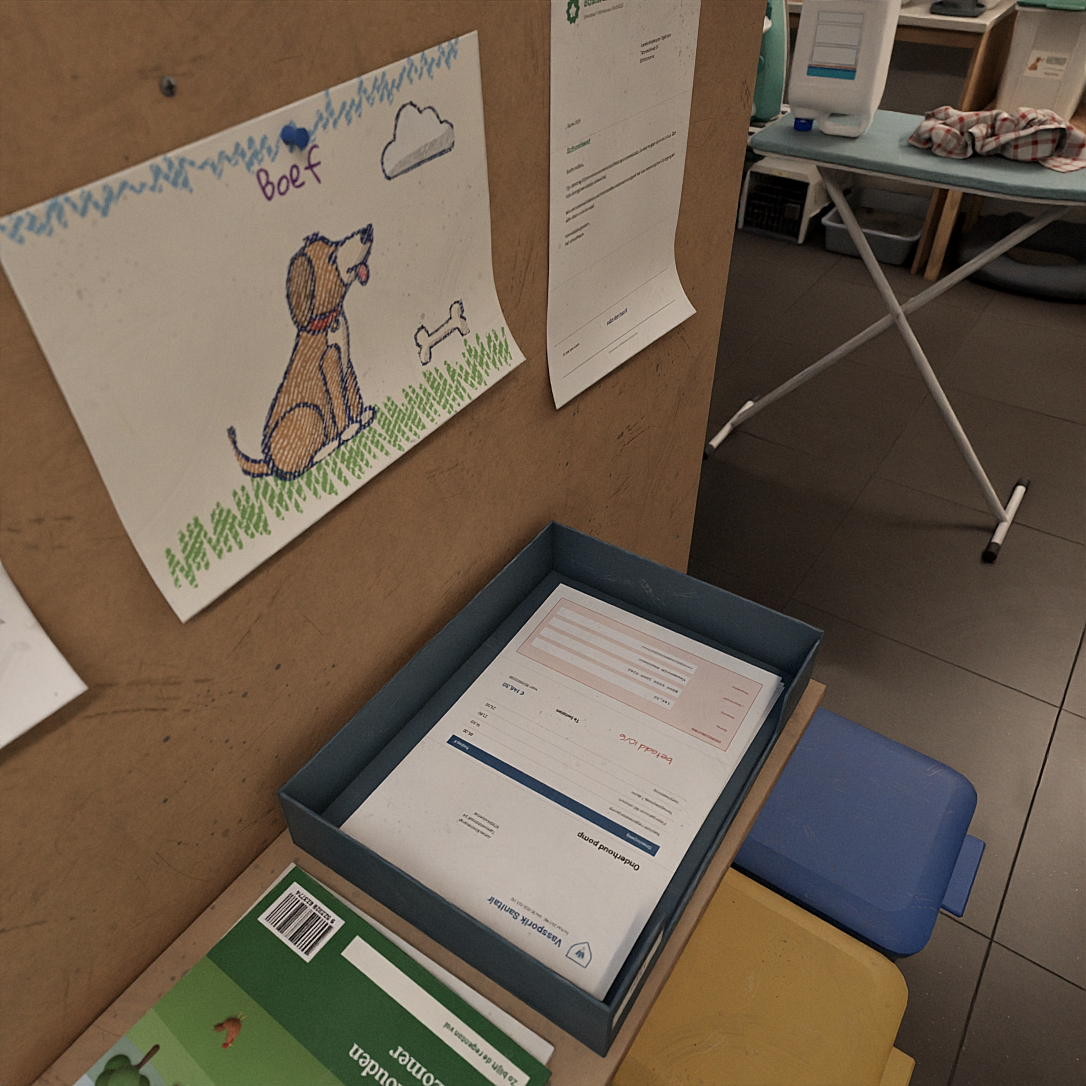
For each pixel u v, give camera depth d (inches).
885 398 114.35
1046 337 126.02
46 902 18.86
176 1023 20.80
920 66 146.17
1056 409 112.02
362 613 24.58
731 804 25.46
